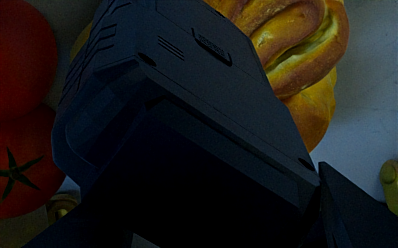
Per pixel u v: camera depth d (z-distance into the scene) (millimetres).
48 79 347
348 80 507
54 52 351
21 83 332
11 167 378
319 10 393
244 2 377
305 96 440
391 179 583
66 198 480
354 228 163
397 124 563
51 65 347
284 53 421
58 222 162
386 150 583
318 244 604
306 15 392
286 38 396
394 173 583
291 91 417
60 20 386
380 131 562
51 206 477
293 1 384
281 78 411
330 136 545
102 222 163
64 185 480
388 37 490
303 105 435
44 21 349
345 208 171
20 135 376
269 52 397
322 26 416
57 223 162
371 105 535
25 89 334
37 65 337
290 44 398
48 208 479
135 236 549
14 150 375
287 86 414
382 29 482
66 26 391
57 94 423
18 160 378
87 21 394
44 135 385
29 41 332
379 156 585
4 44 322
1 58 322
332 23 414
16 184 382
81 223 162
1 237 450
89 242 155
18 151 376
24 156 379
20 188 384
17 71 328
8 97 331
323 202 190
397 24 484
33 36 335
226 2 380
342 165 577
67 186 482
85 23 394
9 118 347
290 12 390
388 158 592
